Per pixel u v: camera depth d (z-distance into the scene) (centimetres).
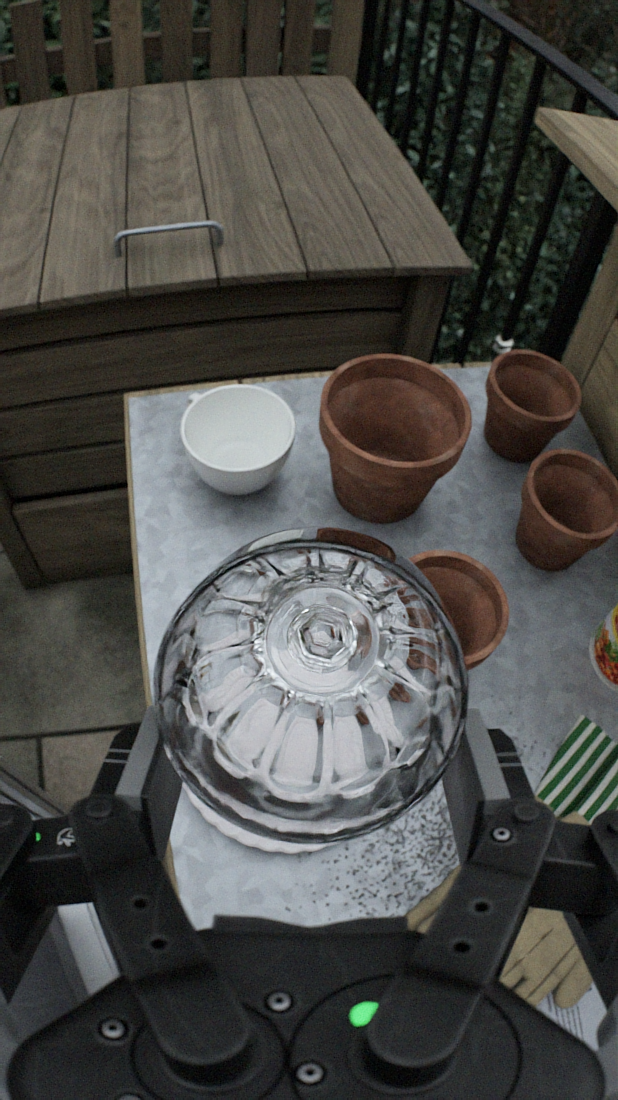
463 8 280.1
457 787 14.9
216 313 100.8
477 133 355.0
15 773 89.0
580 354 69.6
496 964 8.4
